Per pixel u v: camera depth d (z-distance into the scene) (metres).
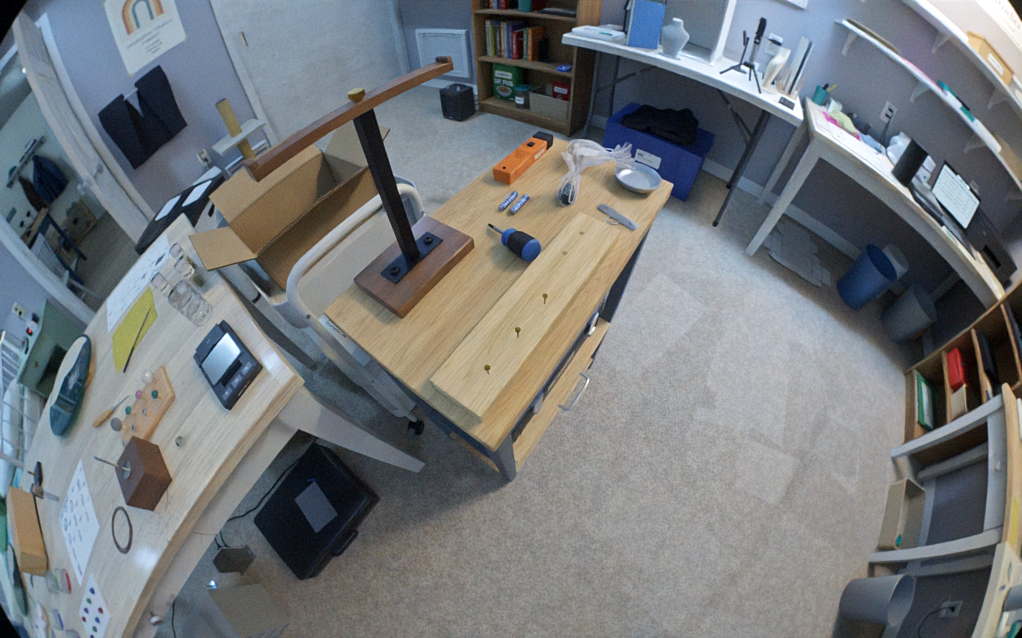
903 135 0.754
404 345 0.369
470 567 0.839
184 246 0.489
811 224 1.564
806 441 0.977
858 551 0.705
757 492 0.906
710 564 0.802
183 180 1.439
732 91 0.970
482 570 0.835
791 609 0.658
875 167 0.744
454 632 0.728
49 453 0.219
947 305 0.982
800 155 1.343
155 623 0.184
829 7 0.649
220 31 1.051
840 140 0.808
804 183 1.437
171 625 0.529
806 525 0.814
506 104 2.079
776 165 1.460
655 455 1.003
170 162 1.290
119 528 0.208
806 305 1.300
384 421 1.073
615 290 0.774
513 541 0.881
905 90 0.638
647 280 1.366
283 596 0.731
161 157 1.213
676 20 0.921
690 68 1.003
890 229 1.170
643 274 1.383
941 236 0.625
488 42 1.759
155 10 0.574
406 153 1.914
